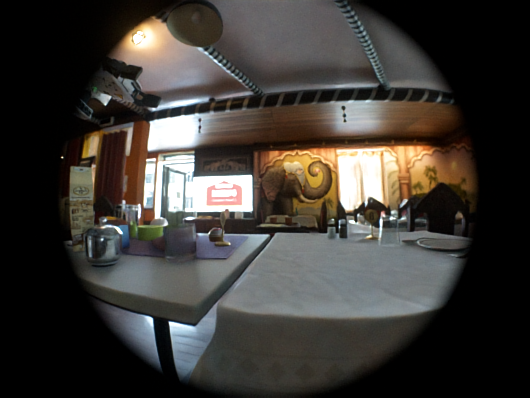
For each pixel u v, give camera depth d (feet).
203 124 9.972
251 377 0.685
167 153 14.456
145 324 3.980
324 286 1.014
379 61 5.040
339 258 1.599
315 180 12.415
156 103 1.338
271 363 0.671
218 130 10.810
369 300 0.811
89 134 8.514
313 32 4.452
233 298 0.831
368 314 0.664
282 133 11.344
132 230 2.458
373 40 4.504
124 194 14.699
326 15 3.893
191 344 3.476
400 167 11.632
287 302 0.836
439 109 7.641
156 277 1.120
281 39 4.723
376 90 6.366
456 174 10.190
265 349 0.678
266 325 0.670
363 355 0.616
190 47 4.855
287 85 6.811
